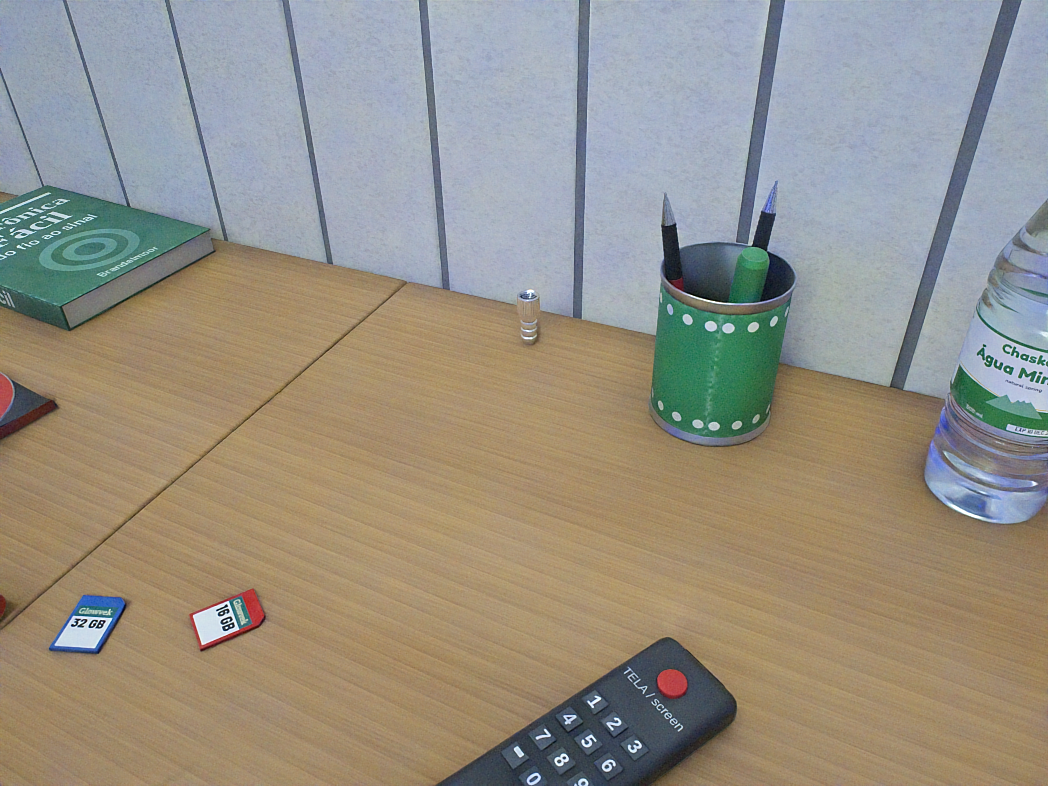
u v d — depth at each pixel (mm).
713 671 381
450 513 467
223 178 726
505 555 440
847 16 456
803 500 470
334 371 583
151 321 643
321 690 377
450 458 505
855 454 500
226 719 366
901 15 445
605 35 518
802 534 448
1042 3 417
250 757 351
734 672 380
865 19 454
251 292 677
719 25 487
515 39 545
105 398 562
